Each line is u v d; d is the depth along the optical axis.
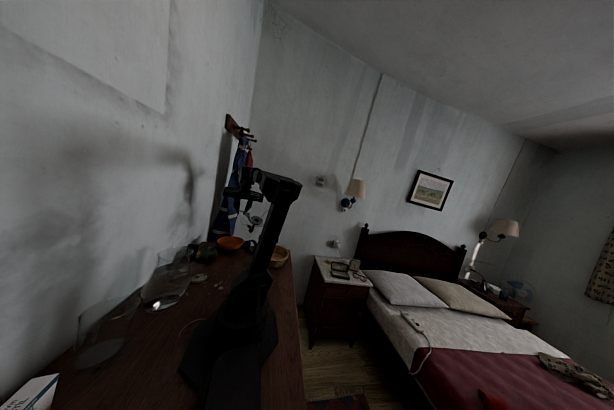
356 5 1.091
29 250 0.289
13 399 0.268
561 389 1.086
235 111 0.982
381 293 1.414
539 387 1.048
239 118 1.074
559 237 2.082
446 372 0.924
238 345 0.387
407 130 1.677
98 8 0.309
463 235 2.130
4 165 0.247
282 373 0.398
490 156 2.006
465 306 1.565
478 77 1.390
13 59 0.237
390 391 1.258
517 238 2.343
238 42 0.883
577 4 0.935
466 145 1.896
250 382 0.327
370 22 1.158
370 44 1.293
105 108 0.338
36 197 0.280
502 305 1.818
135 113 0.393
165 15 0.433
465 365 1.008
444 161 1.861
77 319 0.393
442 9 1.026
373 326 1.318
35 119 0.262
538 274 2.154
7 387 0.319
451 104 1.726
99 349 0.384
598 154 2.007
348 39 1.298
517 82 1.386
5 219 0.259
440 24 1.093
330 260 1.522
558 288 2.029
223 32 0.716
